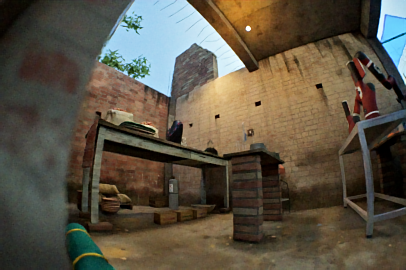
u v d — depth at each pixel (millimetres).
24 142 95
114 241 905
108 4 192
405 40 997
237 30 2425
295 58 2597
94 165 1163
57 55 130
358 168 1598
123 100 3333
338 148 1872
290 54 2682
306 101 2351
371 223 526
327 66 2152
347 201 1239
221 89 3647
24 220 76
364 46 1637
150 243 996
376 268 241
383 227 517
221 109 3509
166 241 1080
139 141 1610
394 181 1051
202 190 3138
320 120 2140
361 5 1168
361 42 1674
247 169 1206
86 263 359
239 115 3175
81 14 152
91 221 1013
